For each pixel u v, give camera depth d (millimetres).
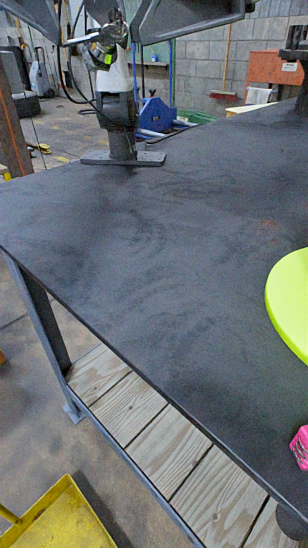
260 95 3039
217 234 450
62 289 358
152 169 668
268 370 269
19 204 539
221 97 3947
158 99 3744
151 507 869
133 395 898
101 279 372
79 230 465
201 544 637
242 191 571
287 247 421
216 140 842
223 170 658
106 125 663
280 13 3169
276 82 2944
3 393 1150
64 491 896
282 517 634
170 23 233
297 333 288
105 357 1005
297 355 280
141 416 848
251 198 546
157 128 3943
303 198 544
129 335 302
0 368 1237
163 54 4294
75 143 3776
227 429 229
